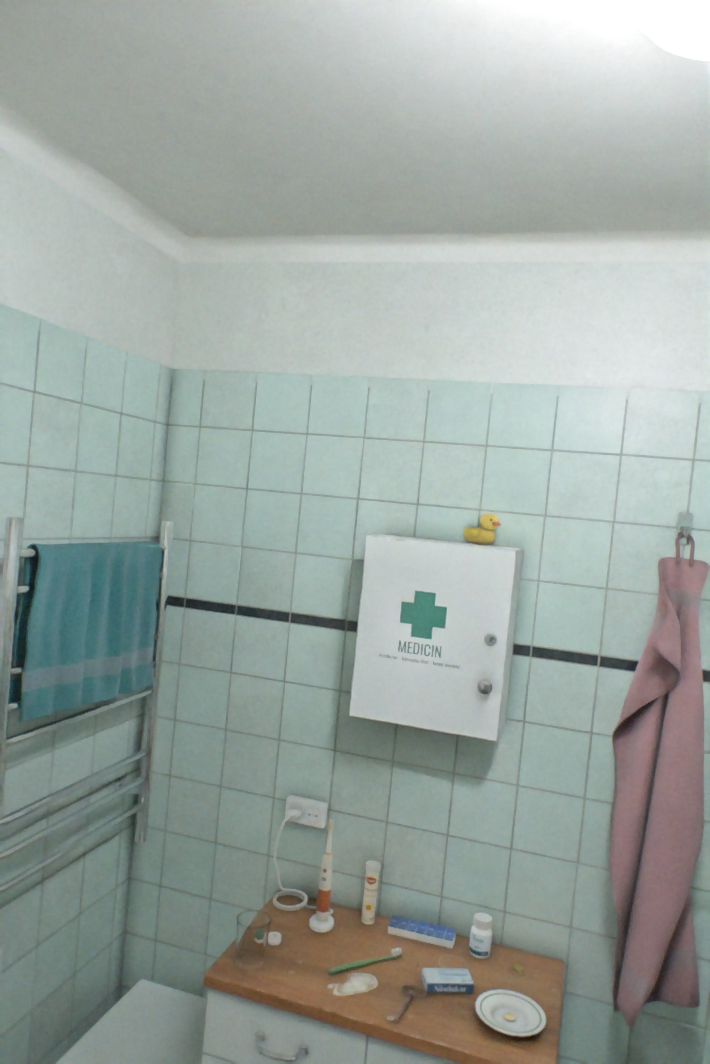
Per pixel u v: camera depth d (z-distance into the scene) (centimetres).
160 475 207.9
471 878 185.6
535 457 180.4
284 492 199.1
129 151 153.6
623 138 130.4
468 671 169.9
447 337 187.0
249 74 121.6
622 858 162.2
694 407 170.4
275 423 199.4
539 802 180.8
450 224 176.0
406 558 173.8
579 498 177.6
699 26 67.5
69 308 167.9
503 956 178.6
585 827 177.8
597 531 176.6
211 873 205.8
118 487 190.3
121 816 190.9
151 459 202.9
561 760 179.3
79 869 190.8
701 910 170.8
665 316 172.7
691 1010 171.6
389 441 190.6
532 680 181.0
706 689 170.2
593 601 176.9
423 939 181.5
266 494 200.3
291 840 199.0
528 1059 145.0
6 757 162.3
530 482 180.8
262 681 201.0
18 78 129.4
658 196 151.4
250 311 202.0
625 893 162.3
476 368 185.0
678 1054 172.4
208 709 205.7
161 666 200.5
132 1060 174.3
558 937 179.8
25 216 153.0
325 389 195.4
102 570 170.5
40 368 160.2
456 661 170.7
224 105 131.9
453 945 181.2
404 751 190.1
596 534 176.6
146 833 201.5
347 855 194.6
